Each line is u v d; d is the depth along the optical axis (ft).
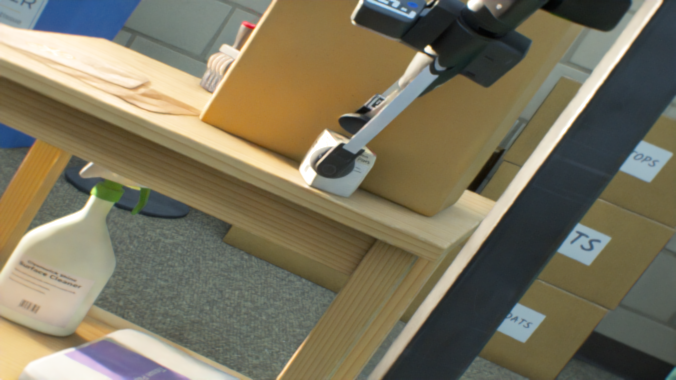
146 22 10.032
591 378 8.967
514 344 8.273
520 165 8.133
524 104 3.932
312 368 3.523
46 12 8.658
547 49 3.512
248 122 3.785
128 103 3.644
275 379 6.361
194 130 3.618
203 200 3.583
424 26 2.985
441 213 3.852
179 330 6.544
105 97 3.593
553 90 8.009
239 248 8.747
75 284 4.414
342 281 8.545
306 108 3.728
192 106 4.041
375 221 3.349
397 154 3.670
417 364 2.050
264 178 3.420
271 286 8.110
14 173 8.454
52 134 3.688
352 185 3.445
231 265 8.247
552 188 1.954
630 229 7.990
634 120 1.918
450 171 3.629
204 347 6.430
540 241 1.981
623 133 1.925
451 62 3.004
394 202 3.699
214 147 3.462
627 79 1.899
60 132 3.680
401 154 3.667
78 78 3.724
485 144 3.614
